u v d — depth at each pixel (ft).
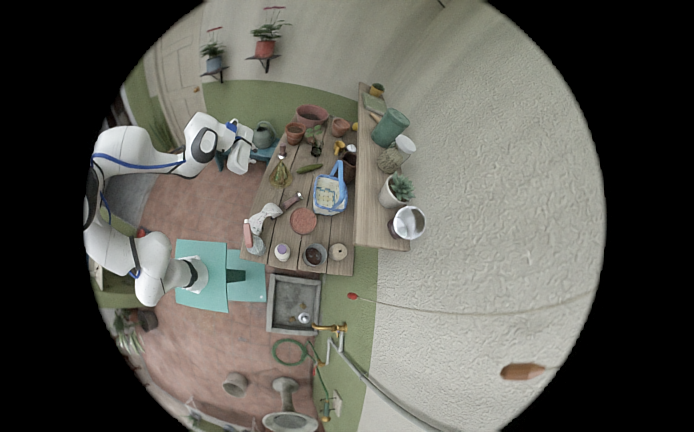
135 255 0.343
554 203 0.226
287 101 3.125
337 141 3.028
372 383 1.062
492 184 0.658
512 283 0.427
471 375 0.355
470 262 0.750
